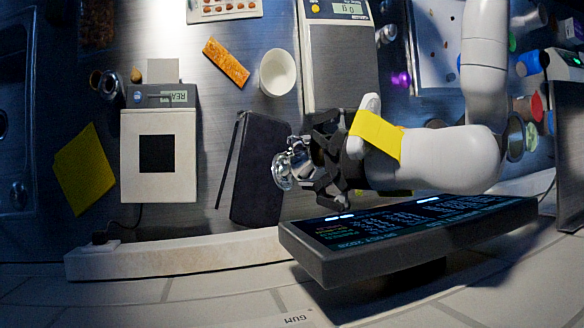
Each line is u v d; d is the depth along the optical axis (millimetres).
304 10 980
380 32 1077
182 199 791
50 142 822
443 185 427
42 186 812
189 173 797
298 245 532
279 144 969
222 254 744
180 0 930
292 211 1001
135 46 895
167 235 910
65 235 828
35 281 641
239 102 969
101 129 867
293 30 1013
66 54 838
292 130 1006
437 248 464
